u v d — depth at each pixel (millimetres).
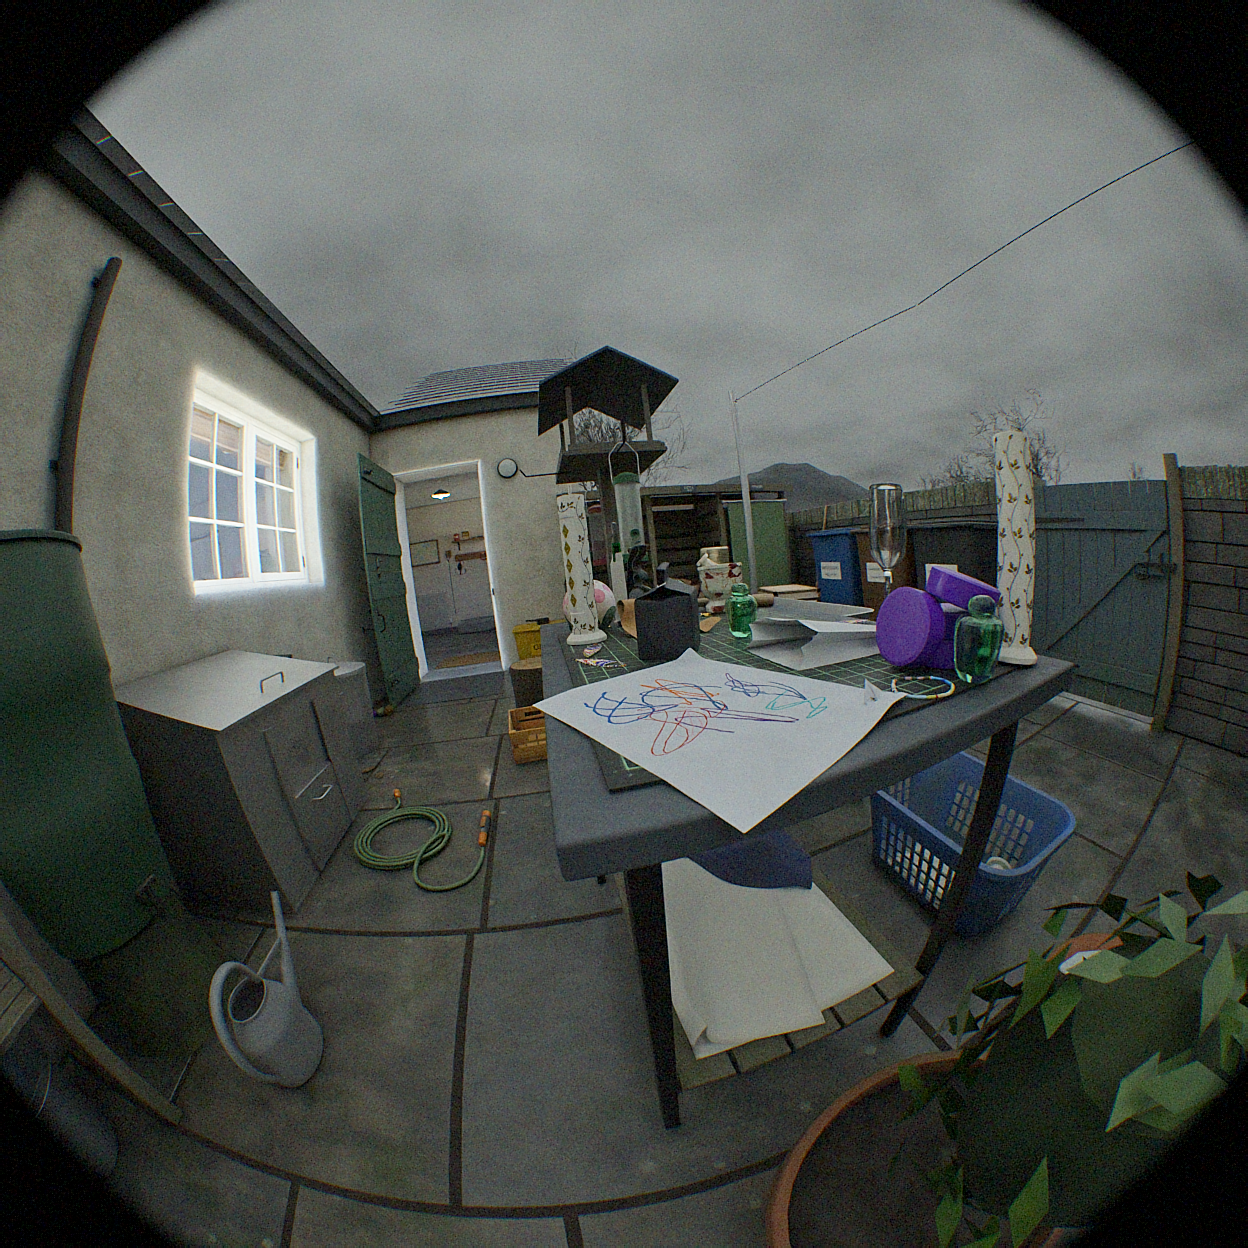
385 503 3184
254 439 1687
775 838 855
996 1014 382
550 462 3707
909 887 810
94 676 397
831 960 505
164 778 725
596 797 232
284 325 1553
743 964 542
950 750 242
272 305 1281
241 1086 275
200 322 905
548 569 3865
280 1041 370
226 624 1396
